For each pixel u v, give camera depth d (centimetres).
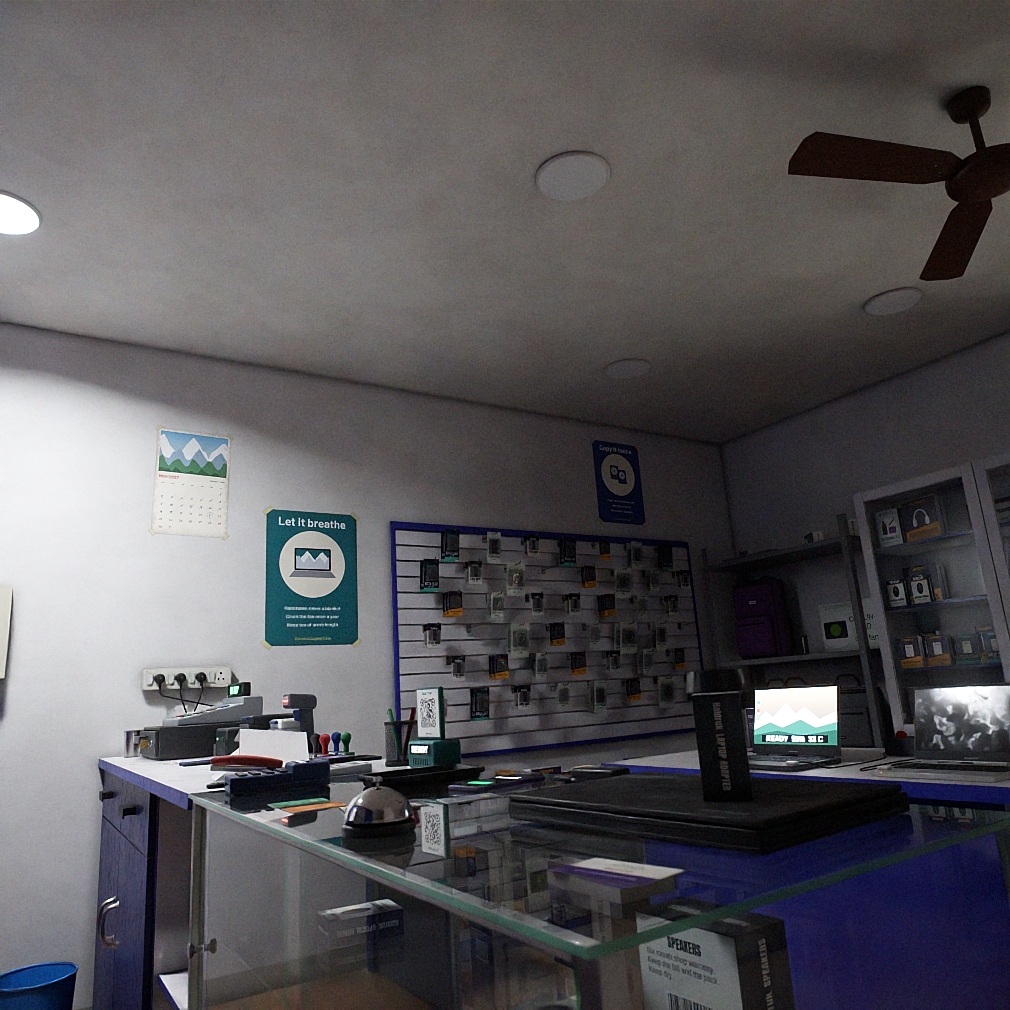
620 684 416.2
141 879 191.3
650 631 437.2
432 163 225.0
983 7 181.6
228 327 314.0
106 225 243.1
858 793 74.3
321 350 340.1
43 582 283.7
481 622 378.7
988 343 372.7
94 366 312.0
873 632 397.7
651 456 475.7
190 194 231.3
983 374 373.6
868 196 253.5
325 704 329.4
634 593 437.7
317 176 227.3
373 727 338.4
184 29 174.5
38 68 182.0
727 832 66.2
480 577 374.2
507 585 382.5
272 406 349.6
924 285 315.6
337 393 369.1
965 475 342.7
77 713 279.3
